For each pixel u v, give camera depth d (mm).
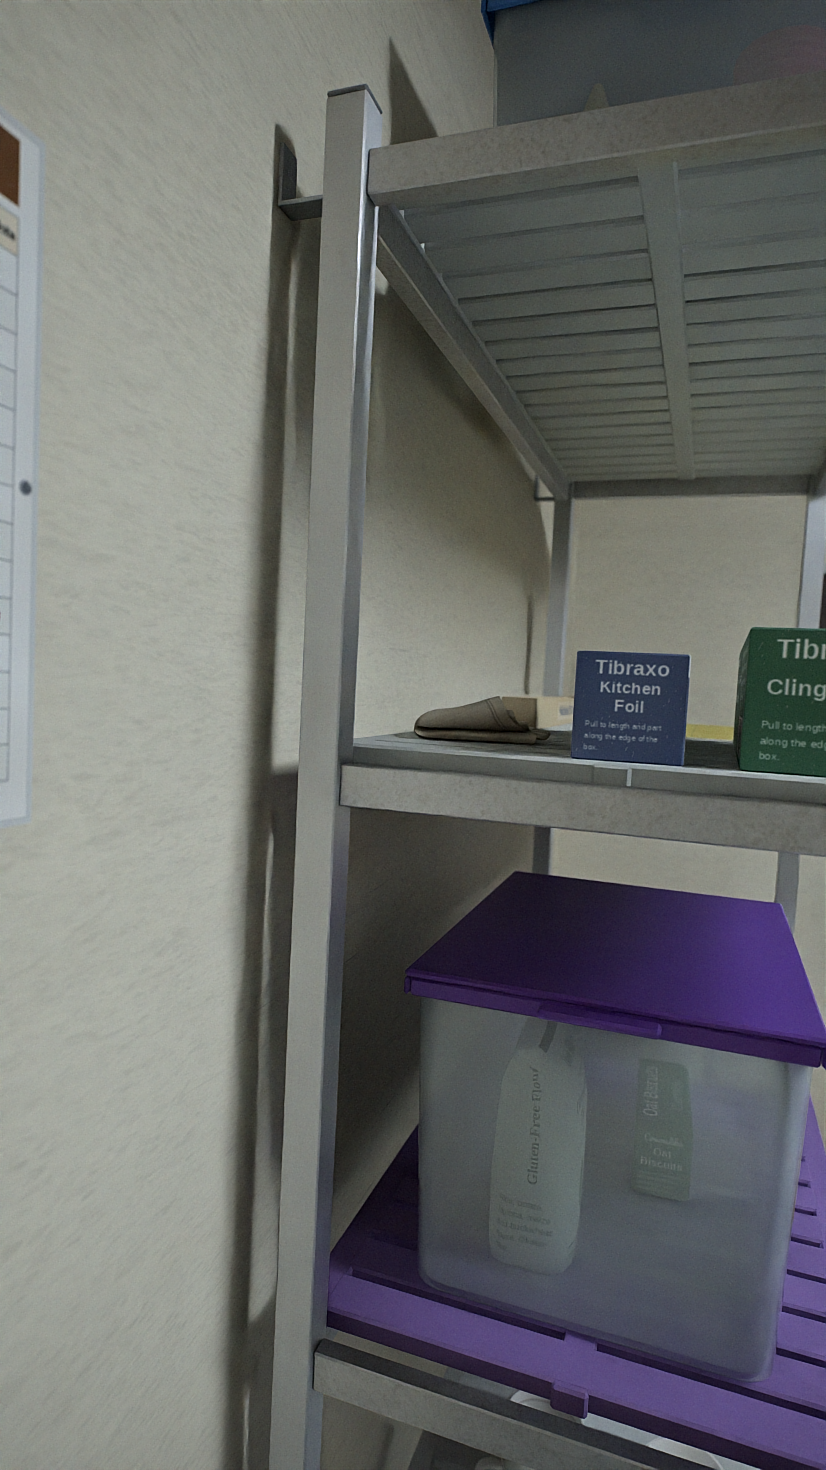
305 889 565
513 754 558
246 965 587
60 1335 432
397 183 527
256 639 569
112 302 415
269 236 549
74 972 423
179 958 509
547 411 1010
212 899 540
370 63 675
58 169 376
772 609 1715
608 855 1847
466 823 1119
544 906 808
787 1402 554
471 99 925
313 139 595
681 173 541
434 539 910
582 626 1843
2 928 377
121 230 417
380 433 748
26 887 388
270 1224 651
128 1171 476
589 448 1159
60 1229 426
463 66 891
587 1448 524
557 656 1369
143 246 434
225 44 488
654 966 647
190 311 475
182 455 477
